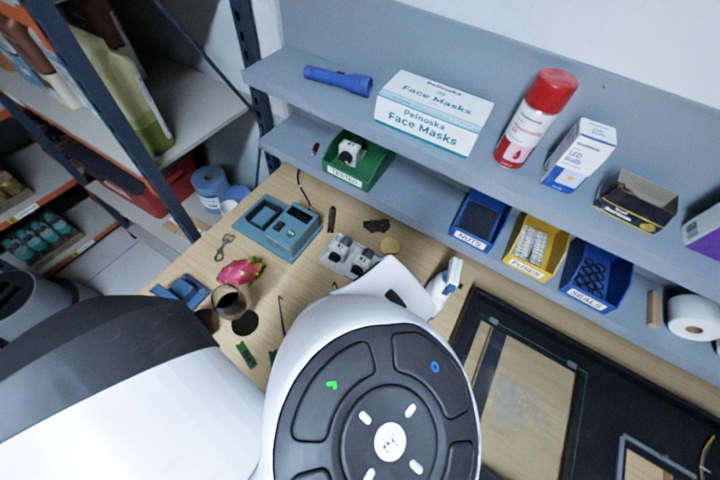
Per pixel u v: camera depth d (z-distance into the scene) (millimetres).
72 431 105
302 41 786
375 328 105
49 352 110
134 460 108
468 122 570
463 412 102
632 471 700
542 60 543
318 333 107
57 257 1727
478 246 727
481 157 616
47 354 110
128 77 691
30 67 857
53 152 1363
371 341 101
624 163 586
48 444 102
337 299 151
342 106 678
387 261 260
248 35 830
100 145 856
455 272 678
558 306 929
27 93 963
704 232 493
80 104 931
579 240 723
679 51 452
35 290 1334
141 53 1142
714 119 472
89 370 113
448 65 636
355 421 90
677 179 556
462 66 623
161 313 143
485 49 579
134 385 119
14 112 1190
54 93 899
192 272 904
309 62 774
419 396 99
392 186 836
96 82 582
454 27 581
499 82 606
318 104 670
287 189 1114
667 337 645
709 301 613
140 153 725
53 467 101
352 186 825
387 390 95
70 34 517
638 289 708
